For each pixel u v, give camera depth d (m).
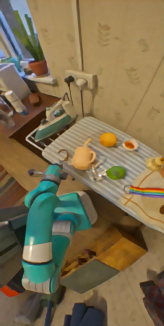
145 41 0.120
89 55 0.234
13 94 0.402
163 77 0.194
